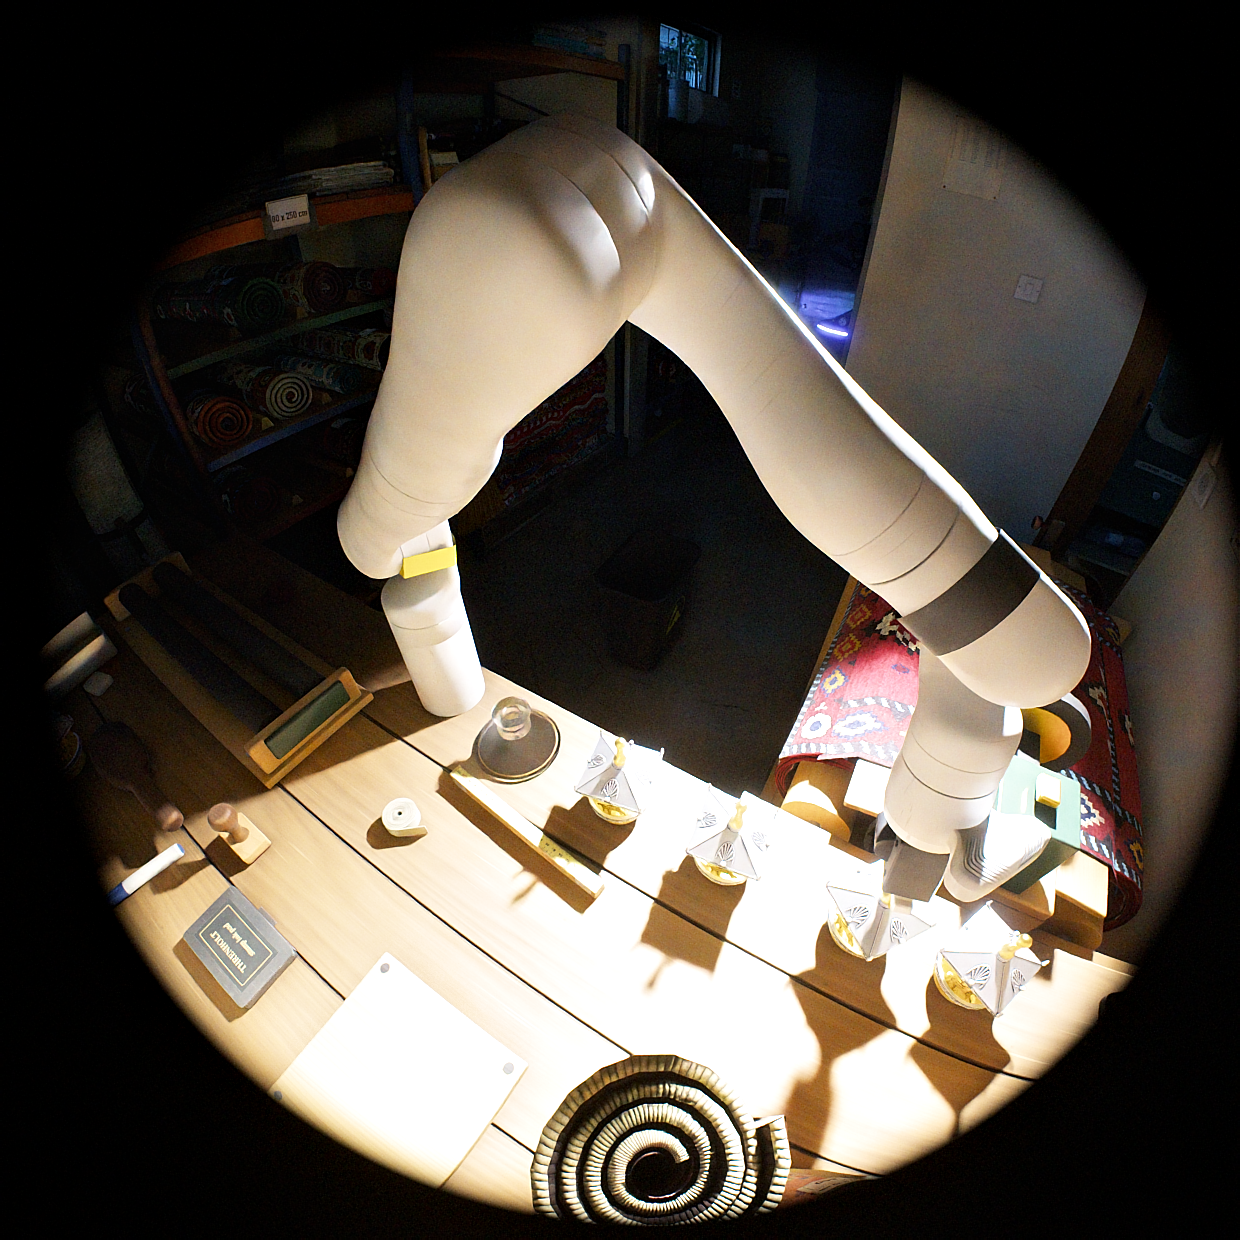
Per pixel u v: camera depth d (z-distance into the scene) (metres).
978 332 1.884
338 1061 0.410
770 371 0.232
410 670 0.675
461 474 0.327
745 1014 0.479
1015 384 1.920
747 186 4.856
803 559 2.416
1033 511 2.155
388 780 0.651
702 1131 0.138
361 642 0.824
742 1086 0.433
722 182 4.418
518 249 0.166
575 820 0.624
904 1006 0.481
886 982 0.499
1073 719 0.603
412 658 0.648
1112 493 2.177
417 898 0.548
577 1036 0.461
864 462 0.228
